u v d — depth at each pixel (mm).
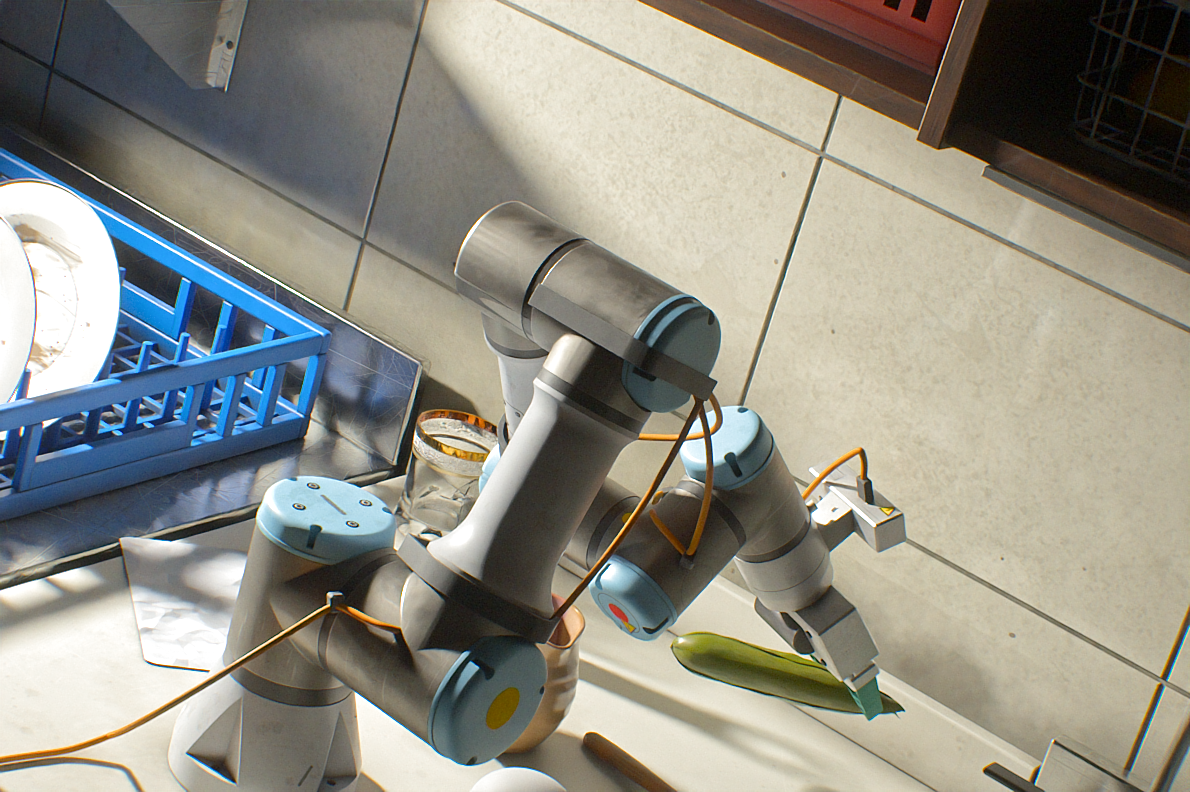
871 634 2178
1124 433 2025
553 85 2273
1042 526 2076
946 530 2124
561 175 2282
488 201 2331
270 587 1791
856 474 1998
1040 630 2091
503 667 1717
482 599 1717
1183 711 2033
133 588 2065
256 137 2470
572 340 1732
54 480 2137
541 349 1812
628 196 2247
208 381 2351
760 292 2188
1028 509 2080
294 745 1820
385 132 2383
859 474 2161
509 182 2315
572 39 2254
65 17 2585
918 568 2144
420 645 1725
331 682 1820
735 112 2177
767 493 1902
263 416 2333
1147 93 1748
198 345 2499
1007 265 2058
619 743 2057
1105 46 1857
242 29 2460
